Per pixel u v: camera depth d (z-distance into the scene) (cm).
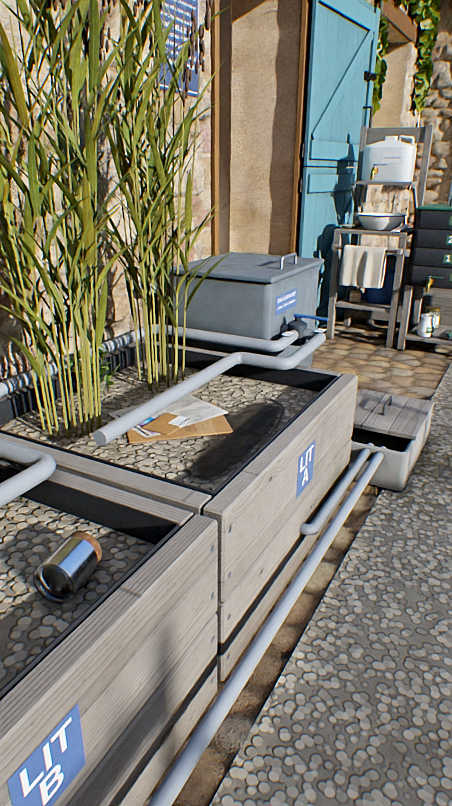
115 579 97.8
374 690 122.7
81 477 118.5
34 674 72.2
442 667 128.4
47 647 75.8
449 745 111.0
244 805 100.2
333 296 366.3
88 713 78.2
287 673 126.6
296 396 177.7
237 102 339.2
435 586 153.3
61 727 73.1
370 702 119.9
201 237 255.9
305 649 133.0
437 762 107.7
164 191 159.8
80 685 75.2
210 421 158.2
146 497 114.8
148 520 105.7
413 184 343.0
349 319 406.6
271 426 156.7
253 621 133.6
